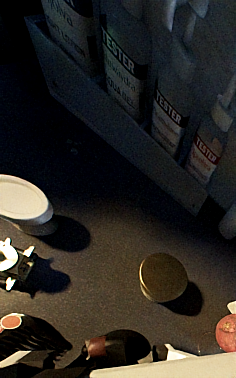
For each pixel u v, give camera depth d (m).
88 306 0.156
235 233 0.276
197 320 0.225
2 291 0.126
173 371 0.057
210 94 0.181
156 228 0.217
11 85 0.155
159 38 0.158
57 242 0.152
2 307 0.124
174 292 0.164
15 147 0.148
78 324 0.149
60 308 0.144
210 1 0.134
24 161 0.149
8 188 0.119
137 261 0.193
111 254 0.177
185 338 0.209
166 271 0.164
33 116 0.161
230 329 0.182
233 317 0.197
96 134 0.194
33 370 0.062
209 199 0.293
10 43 0.197
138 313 0.181
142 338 0.111
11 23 0.158
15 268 0.116
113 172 0.197
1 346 0.115
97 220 0.176
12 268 0.115
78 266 0.157
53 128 0.169
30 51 0.172
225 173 0.251
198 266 0.246
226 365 0.071
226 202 0.295
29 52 0.173
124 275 0.181
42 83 0.171
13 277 0.123
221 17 0.138
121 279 0.178
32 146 0.155
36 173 0.153
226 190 0.275
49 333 0.131
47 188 0.155
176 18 0.146
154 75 0.182
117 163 0.203
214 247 0.275
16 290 0.130
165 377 0.051
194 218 0.261
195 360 0.071
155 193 0.227
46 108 0.169
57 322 0.141
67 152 0.172
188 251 0.241
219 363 0.072
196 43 0.154
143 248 0.200
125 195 0.200
